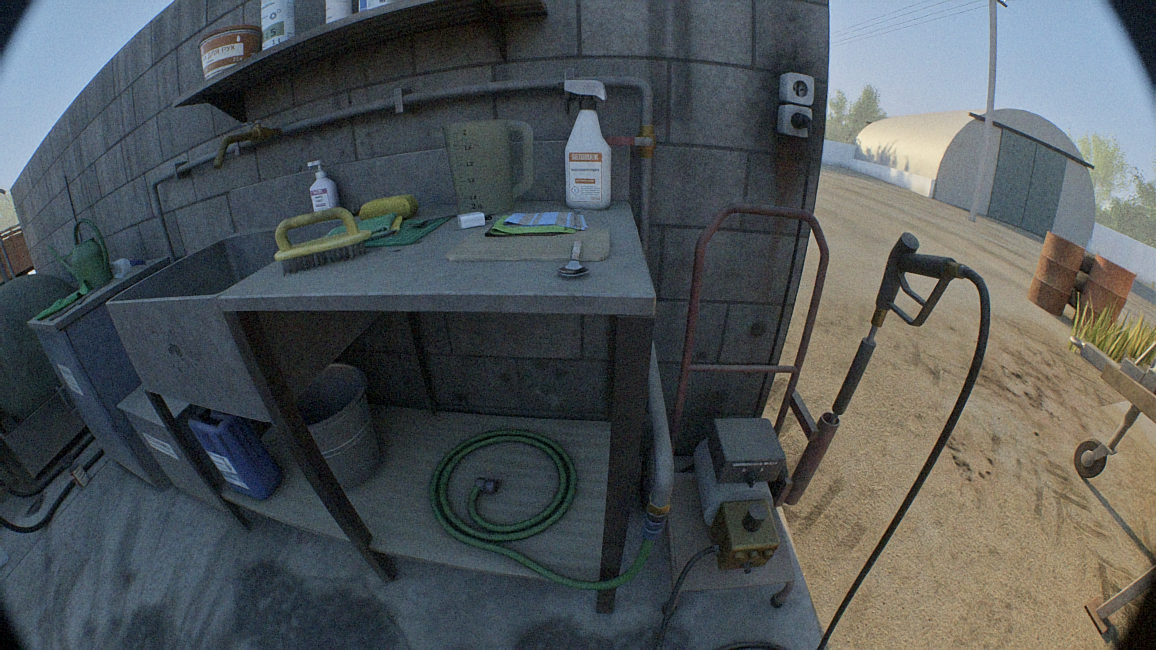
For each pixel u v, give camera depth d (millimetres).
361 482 947
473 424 1179
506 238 568
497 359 1146
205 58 547
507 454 1069
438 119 815
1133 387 440
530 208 791
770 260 916
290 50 578
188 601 632
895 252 505
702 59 699
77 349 625
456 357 1158
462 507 902
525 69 746
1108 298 1472
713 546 768
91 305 678
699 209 874
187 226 995
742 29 647
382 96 787
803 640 668
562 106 785
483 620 792
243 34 575
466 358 1156
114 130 772
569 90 660
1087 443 708
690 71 716
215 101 671
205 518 912
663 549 969
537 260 484
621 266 462
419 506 896
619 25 679
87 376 665
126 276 866
